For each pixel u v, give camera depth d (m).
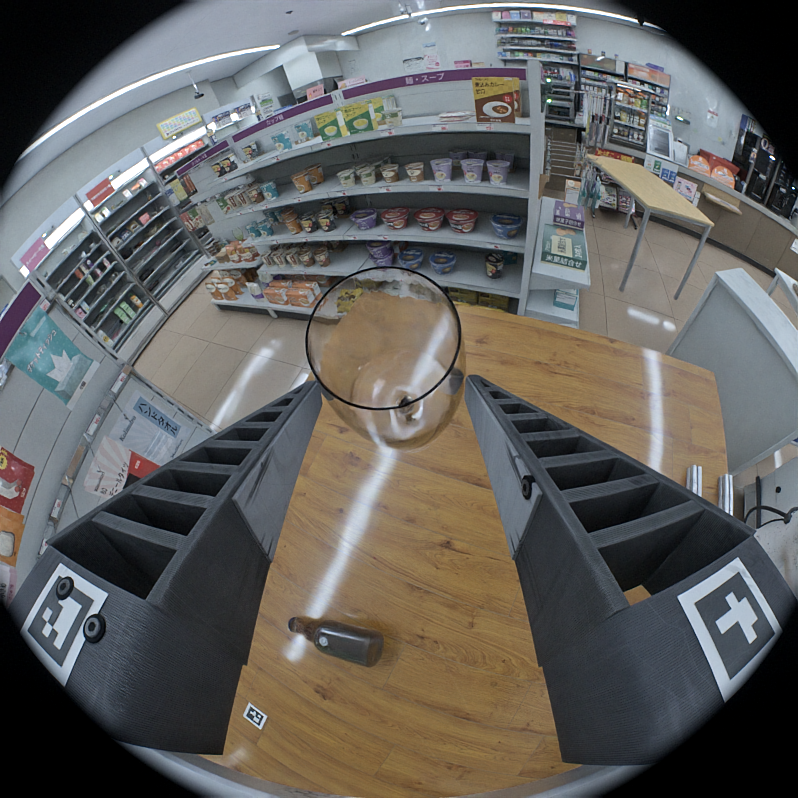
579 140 3.025
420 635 0.438
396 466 0.638
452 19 1.926
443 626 0.441
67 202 1.153
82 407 0.474
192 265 2.908
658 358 0.634
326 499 0.624
